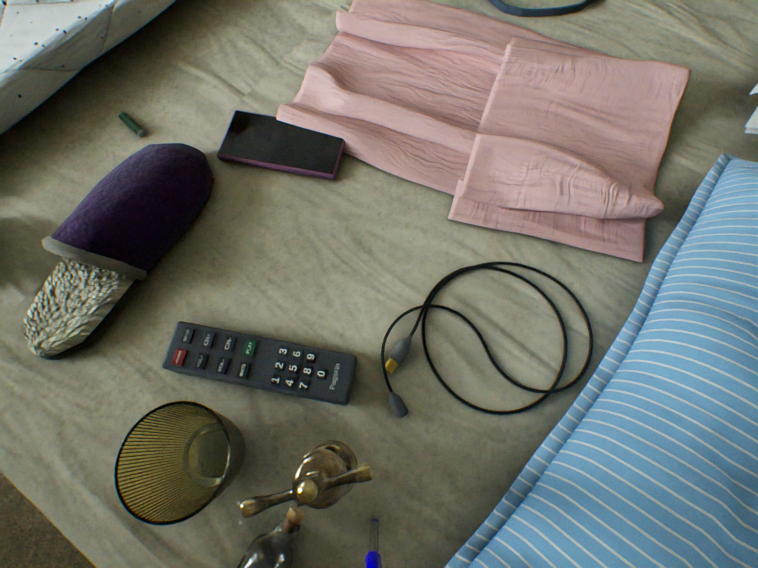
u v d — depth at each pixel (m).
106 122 0.543
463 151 0.516
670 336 0.343
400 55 0.584
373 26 0.569
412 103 0.552
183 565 0.373
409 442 0.409
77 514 0.389
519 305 0.460
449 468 0.401
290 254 0.479
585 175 0.479
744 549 0.263
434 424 0.415
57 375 0.430
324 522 0.385
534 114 0.547
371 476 0.240
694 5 0.629
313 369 0.411
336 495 0.279
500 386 0.430
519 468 0.401
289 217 0.496
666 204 0.509
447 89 0.563
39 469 0.401
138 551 0.377
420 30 0.561
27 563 0.908
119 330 0.447
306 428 0.414
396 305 0.457
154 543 0.378
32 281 0.465
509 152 0.503
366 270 0.472
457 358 0.440
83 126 0.540
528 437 0.413
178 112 0.550
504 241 0.488
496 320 0.453
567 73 0.537
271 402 0.422
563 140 0.533
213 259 0.477
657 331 0.357
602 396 0.356
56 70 0.514
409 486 0.396
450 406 0.422
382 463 0.403
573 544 0.291
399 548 0.379
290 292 0.463
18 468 0.406
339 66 0.572
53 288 0.438
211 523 0.384
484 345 0.441
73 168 0.517
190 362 0.412
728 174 0.450
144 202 0.435
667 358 0.334
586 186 0.469
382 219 0.495
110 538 0.382
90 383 0.427
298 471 0.284
